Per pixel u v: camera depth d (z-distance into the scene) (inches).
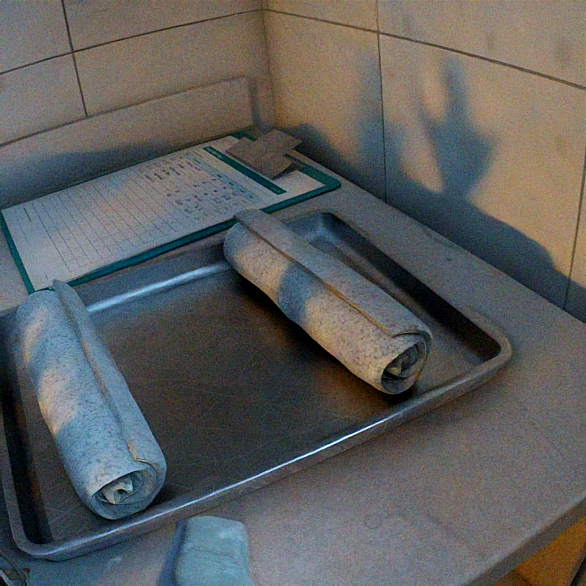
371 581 10.79
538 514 11.55
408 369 14.65
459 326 16.14
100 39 27.00
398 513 12.08
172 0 27.82
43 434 14.58
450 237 23.55
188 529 4.05
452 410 14.39
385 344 13.89
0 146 26.37
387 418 13.15
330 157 29.68
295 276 16.51
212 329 17.73
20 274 21.76
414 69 21.80
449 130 21.37
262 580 11.03
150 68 28.87
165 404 15.27
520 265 20.53
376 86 24.27
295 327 17.46
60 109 27.55
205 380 15.92
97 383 13.61
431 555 11.13
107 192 26.70
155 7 27.58
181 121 30.31
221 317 18.18
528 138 18.17
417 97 22.26
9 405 15.14
